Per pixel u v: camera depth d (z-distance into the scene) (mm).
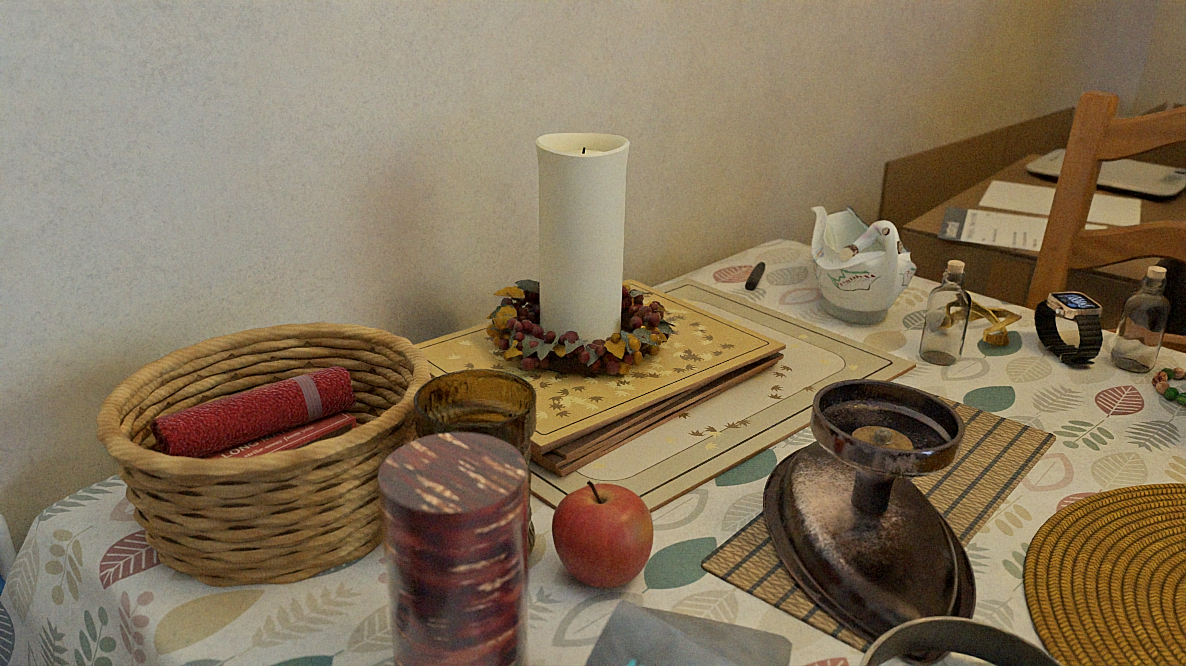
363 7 825
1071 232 1095
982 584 644
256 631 589
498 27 926
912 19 1417
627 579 618
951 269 915
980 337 1006
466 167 953
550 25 968
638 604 621
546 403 790
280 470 581
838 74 1334
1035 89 1775
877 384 688
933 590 603
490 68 935
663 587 636
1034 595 627
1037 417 853
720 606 620
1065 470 775
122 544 658
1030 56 1718
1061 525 696
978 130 1672
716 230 1259
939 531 652
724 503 725
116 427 608
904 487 697
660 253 1196
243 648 576
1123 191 1477
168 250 777
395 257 929
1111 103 1046
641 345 844
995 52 1624
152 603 611
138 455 578
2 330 712
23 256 706
